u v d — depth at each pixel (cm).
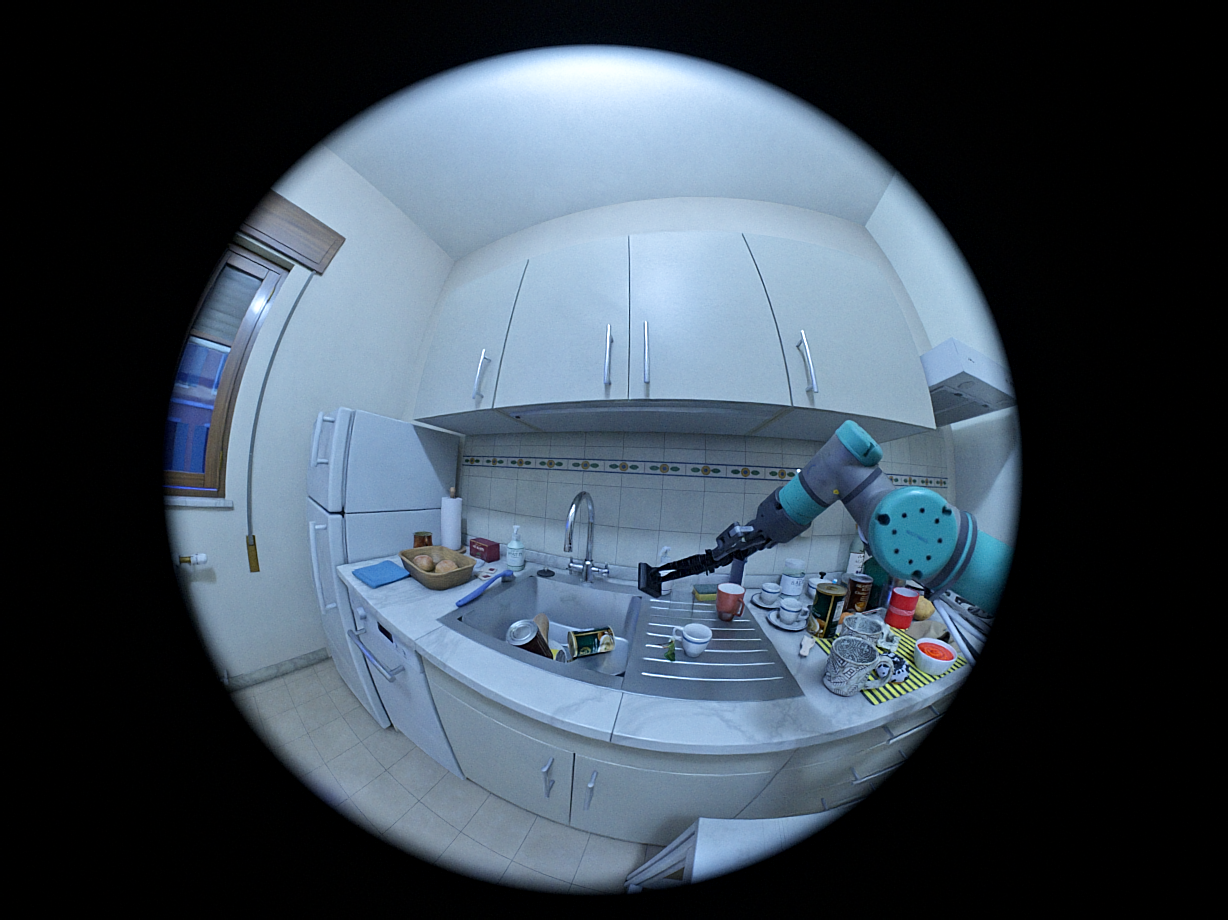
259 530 44.2
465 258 136.9
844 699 14.3
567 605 72.1
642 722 21.7
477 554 86.2
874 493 13.7
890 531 7.4
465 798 27.2
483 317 71.0
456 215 96.6
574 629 69.6
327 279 57.5
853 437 15.6
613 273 57.2
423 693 35.4
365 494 60.9
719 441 75.3
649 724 21.2
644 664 35.1
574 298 60.1
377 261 81.6
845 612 34.4
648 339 48.5
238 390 32.4
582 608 70.5
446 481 99.5
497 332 67.6
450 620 41.9
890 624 23.8
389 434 69.7
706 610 54.9
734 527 29.8
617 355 54.6
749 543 30.4
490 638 39.1
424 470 87.1
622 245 57.4
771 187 57.6
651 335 52.5
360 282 77.6
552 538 90.4
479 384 67.2
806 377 40.4
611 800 20.6
